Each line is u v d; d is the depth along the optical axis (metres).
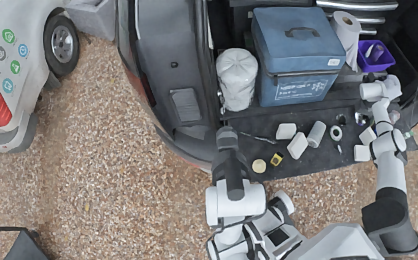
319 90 0.890
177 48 0.672
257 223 1.014
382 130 0.583
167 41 0.654
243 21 0.969
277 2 0.833
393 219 0.374
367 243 0.382
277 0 0.823
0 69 1.243
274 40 0.735
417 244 0.388
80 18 1.991
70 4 1.976
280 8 0.802
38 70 1.727
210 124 1.062
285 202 1.416
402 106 0.899
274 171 0.898
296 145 0.868
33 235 1.619
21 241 1.512
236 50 0.855
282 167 0.899
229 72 0.816
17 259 1.446
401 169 0.469
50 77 2.016
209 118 0.958
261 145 0.949
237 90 0.870
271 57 0.716
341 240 0.407
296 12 0.785
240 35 1.057
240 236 0.604
